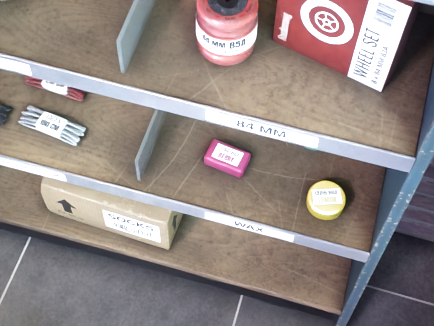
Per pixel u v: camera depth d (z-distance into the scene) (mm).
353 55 1051
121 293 1699
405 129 1051
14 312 1673
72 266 1727
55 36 1114
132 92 1076
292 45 1105
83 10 1140
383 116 1060
